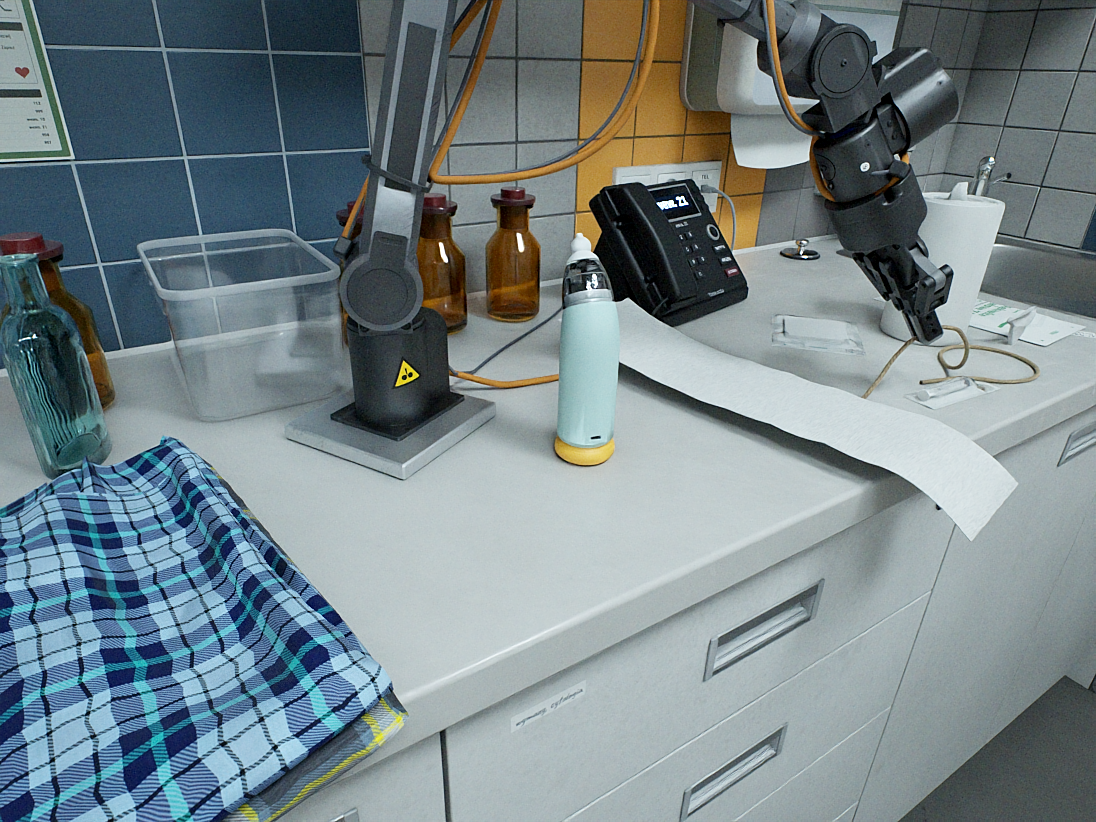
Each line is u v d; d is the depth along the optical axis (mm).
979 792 1270
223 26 697
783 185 1230
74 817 275
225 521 441
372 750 333
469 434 617
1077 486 937
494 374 736
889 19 1026
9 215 663
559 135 950
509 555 468
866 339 854
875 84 556
